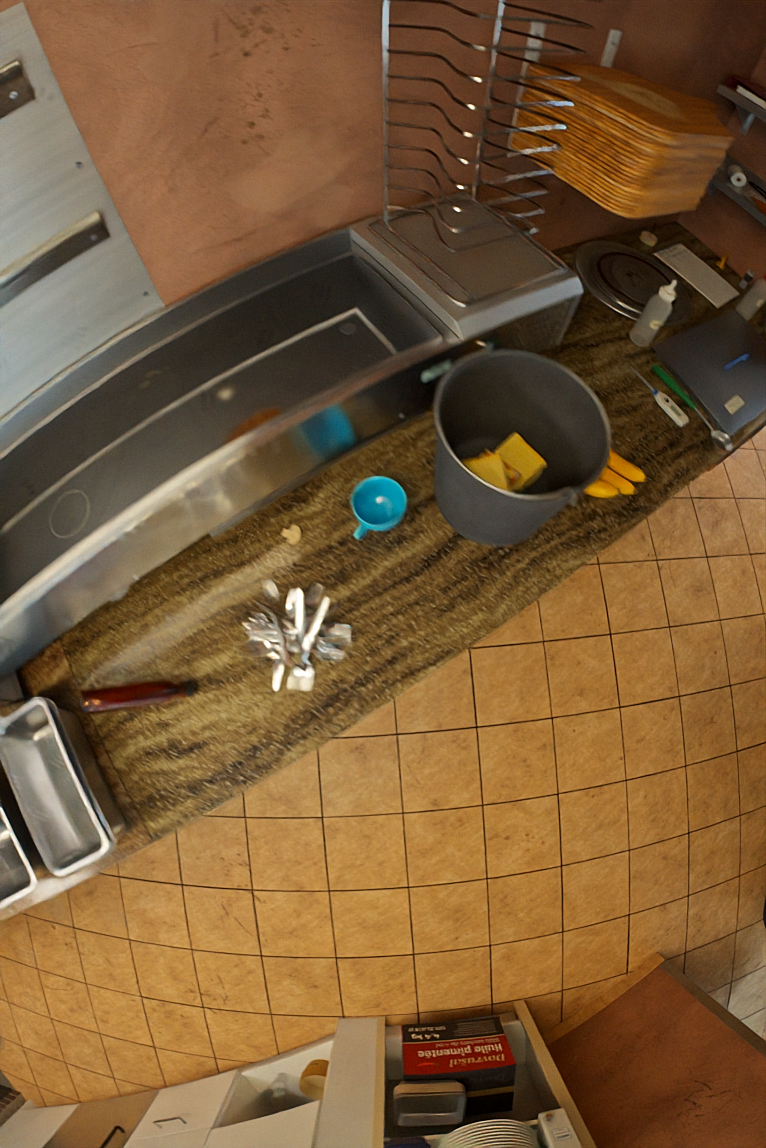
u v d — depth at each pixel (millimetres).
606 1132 681
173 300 709
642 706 1656
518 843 1523
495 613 859
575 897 1457
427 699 1668
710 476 1936
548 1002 1328
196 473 675
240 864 1492
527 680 1686
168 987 1322
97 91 310
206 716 803
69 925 1367
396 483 855
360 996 1348
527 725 1642
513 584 874
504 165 783
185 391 874
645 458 955
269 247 726
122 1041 1213
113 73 299
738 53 530
